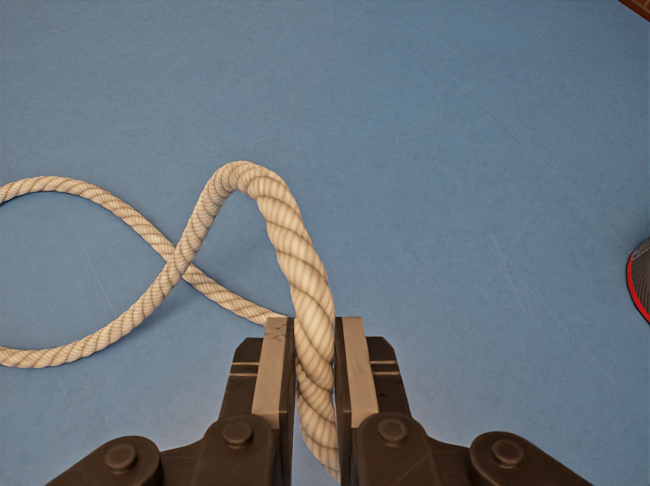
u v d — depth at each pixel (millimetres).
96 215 299
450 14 411
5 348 249
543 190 325
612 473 240
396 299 283
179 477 76
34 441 234
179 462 79
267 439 78
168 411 246
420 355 267
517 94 368
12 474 225
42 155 320
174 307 274
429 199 317
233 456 75
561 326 279
